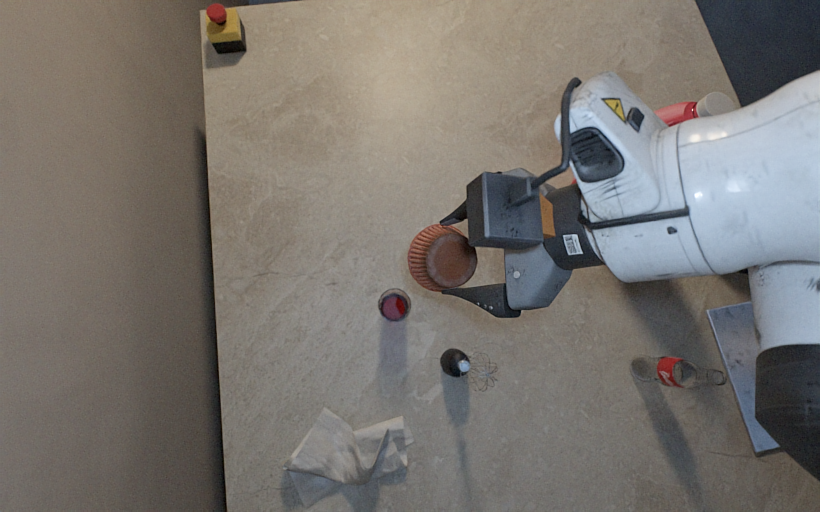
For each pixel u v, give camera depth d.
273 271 0.695
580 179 0.192
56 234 0.508
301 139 0.763
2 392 0.404
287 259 0.702
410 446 0.637
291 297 0.686
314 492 0.605
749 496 0.648
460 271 0.344
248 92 0.782
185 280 0.832
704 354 0.704
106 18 0.697
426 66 0.823
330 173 0.749
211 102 0.772
